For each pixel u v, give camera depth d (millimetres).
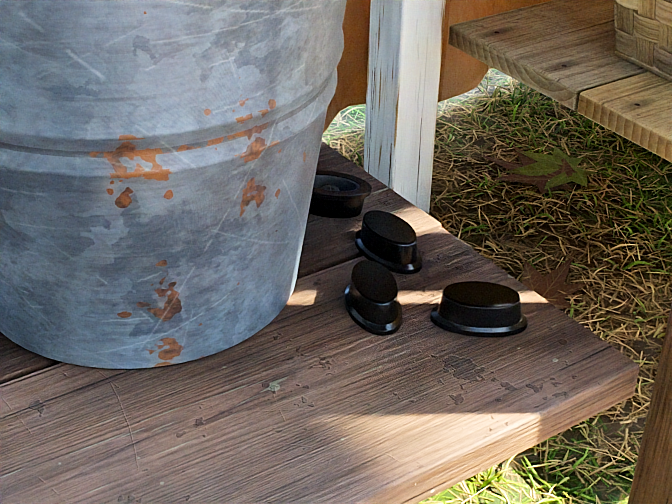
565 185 1243
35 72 473
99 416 554
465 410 565
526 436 567
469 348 607
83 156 498
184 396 569
